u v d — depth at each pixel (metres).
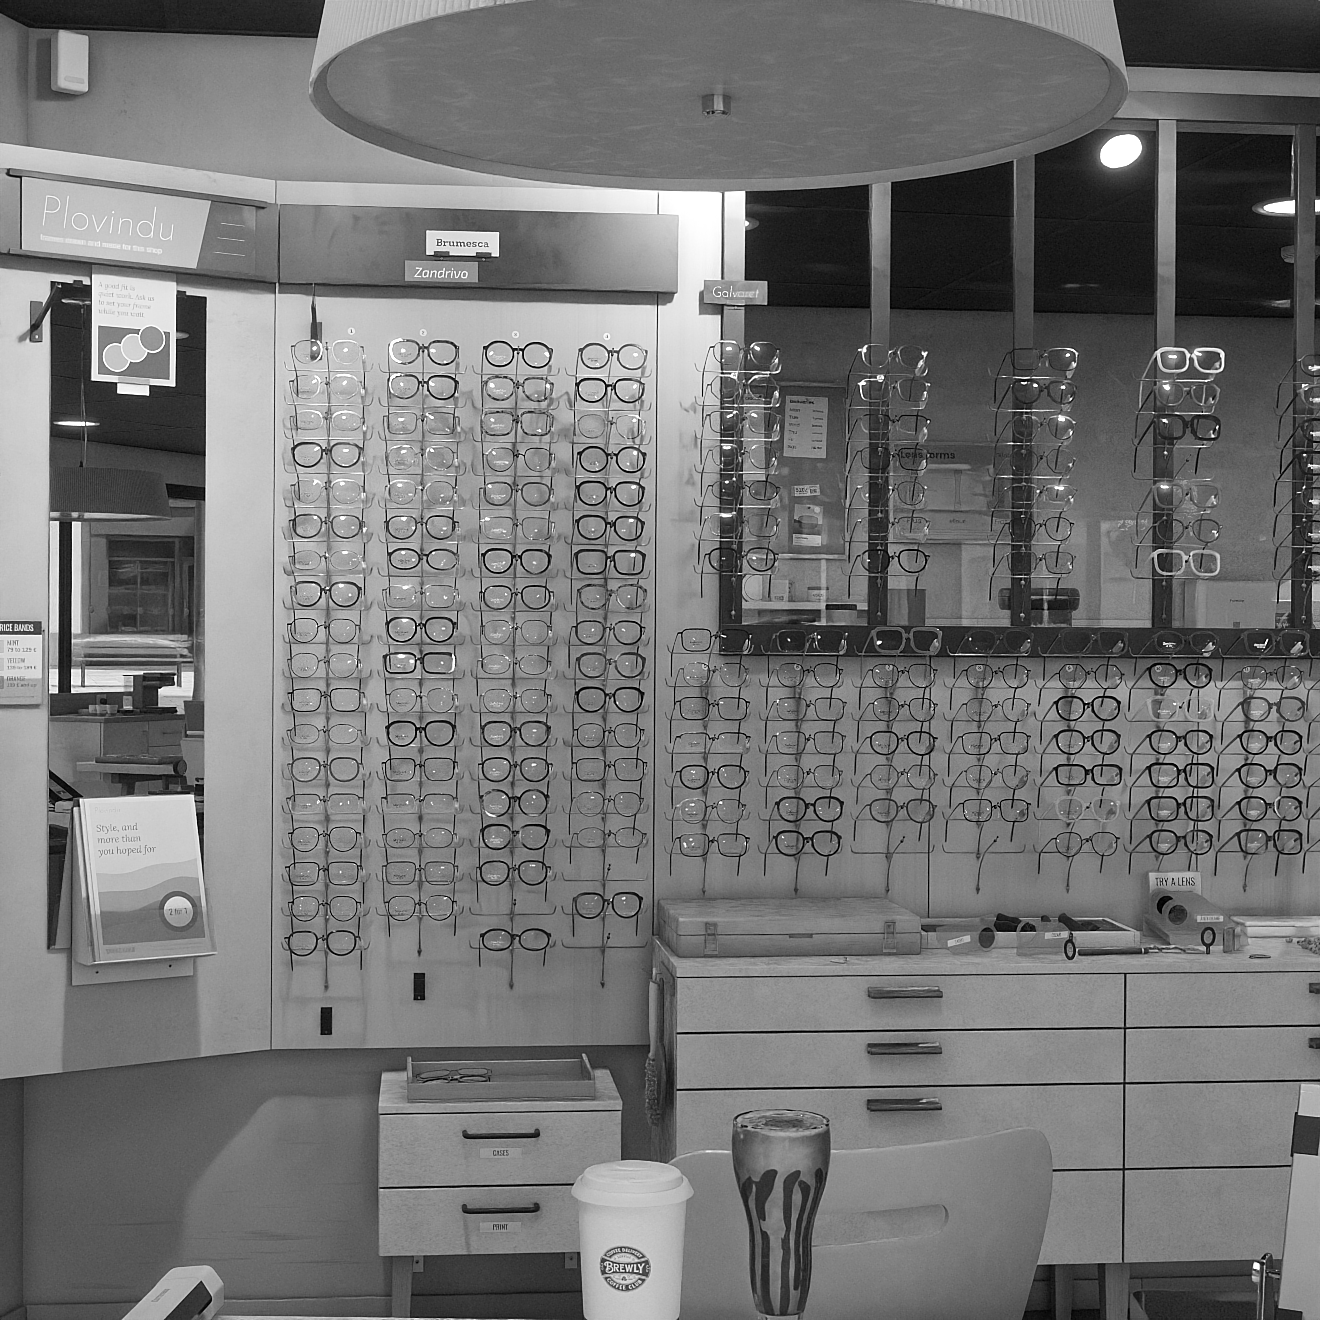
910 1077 3.858
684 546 4.236
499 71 1.553
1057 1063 3.885
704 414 4.238
